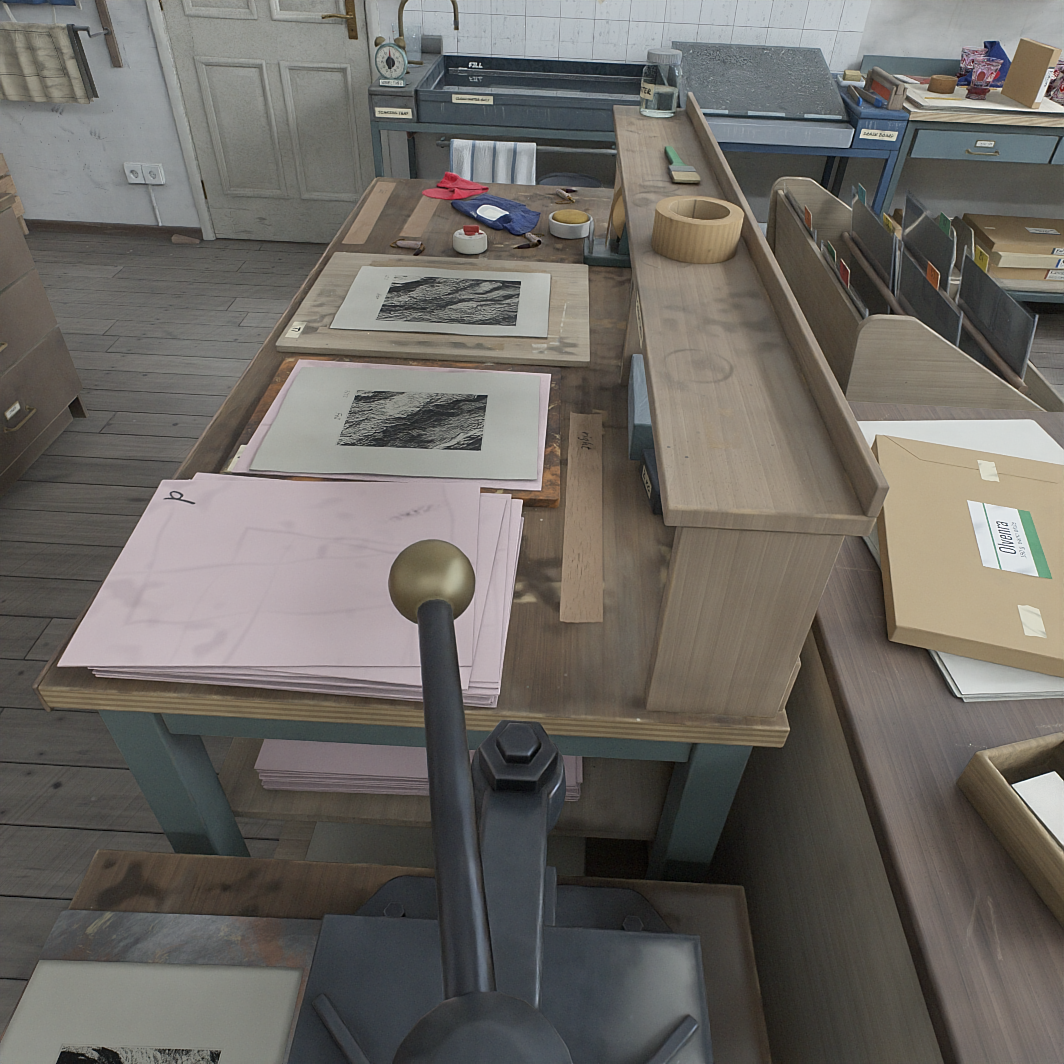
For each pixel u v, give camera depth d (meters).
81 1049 0.738
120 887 0.861
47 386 2.494
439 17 3.384
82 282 3.608
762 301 0.885
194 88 3.614
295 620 0.806
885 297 1.697
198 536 0.899
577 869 1.324
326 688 0.767
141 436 2.676
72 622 2.022
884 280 1.744
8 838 1.576
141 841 1.582
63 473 2.502
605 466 1.092
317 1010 0.617
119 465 2.545
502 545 0.912
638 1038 0.615
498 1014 0.274
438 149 3.740
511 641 0.839
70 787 1.667
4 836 1.579
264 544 0.893
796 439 0.669
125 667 0.756
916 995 0.621
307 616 0.810
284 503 0.951
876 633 0.867
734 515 0.593
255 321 3.367
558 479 1.040
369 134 3.711
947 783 0.725
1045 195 3.762
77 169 3.868
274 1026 0.758
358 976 0.642
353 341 1.324
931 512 0.983
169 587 0.835
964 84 3.193
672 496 0.601
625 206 1.140
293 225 4.006
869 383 1.388
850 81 3.171
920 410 1.239
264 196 3.912
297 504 0.950
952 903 0.639
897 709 0.788
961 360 1.352
